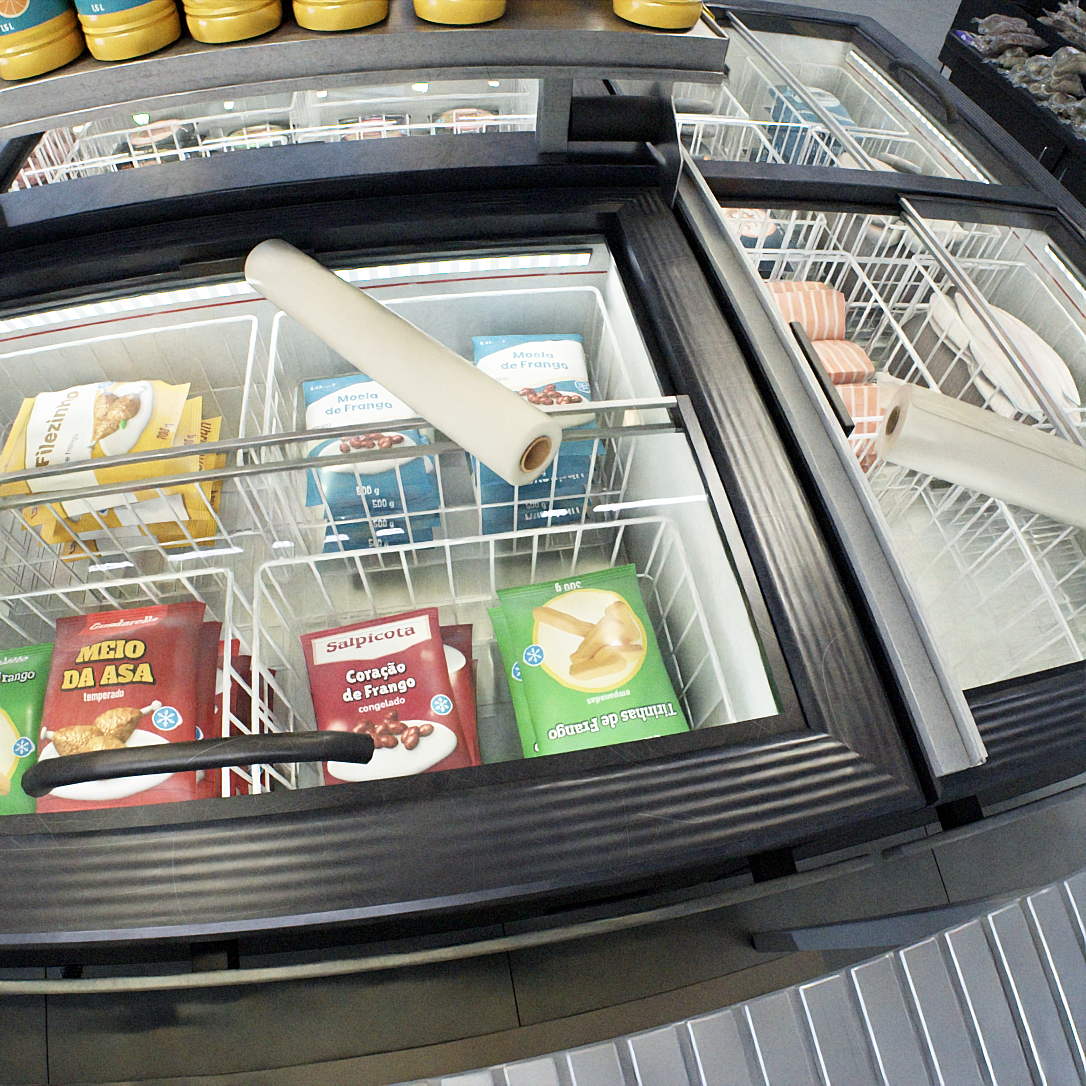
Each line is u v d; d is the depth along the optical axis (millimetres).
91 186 837
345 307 707
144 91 509
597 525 803
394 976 1122
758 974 976
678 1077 375
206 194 836
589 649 764
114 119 1414
